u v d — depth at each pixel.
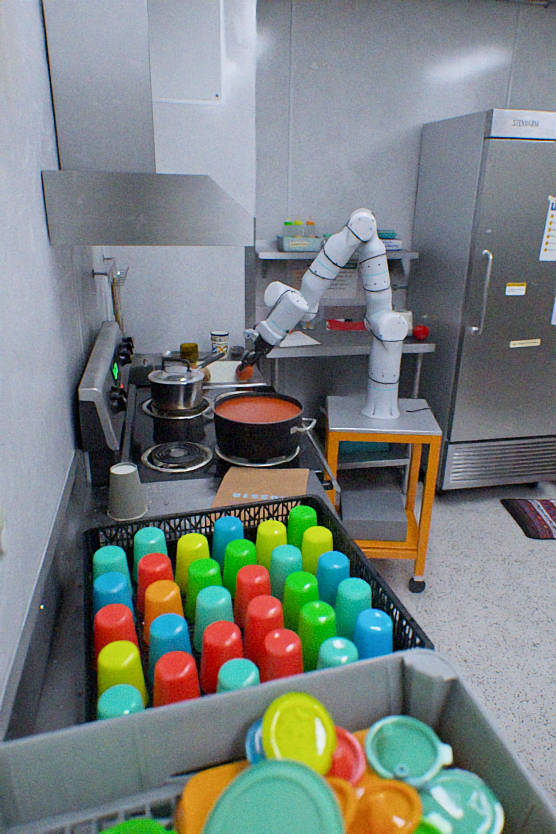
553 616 2.431
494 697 2.034
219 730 0.582
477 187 2.663
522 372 2.992
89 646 0.956
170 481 1.516
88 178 1.236
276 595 1.064
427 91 3.132
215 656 0.853
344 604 0.963
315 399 3.641
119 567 1.039
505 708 1.992
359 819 0.504
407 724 0.602
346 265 3.377
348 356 3.584
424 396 3.318
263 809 0.487
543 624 2.384
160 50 2.300
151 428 1.868
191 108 2.397
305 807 0.474
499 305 2.829
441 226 3.008
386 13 2.958
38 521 1.017
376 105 3.103
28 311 1.032
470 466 3.151
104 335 1.876
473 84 3.168
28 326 1.025
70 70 1.387
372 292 2.284
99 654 0.827
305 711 0.566
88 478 1.490
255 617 0.910
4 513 0.767
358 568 1.066
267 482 1.520
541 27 3.137
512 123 2.531
